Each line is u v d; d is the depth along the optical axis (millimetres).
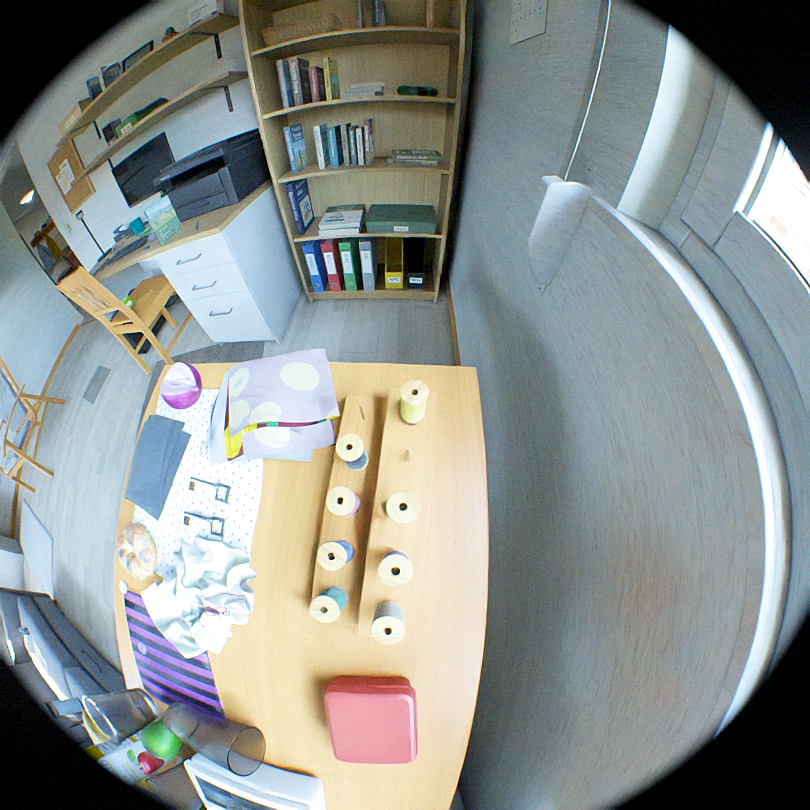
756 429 60
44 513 721
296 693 166
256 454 284
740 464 67
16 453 530
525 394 524
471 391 349
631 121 96
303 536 265
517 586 433
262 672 177
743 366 85
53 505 780
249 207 826
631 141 116
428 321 1395
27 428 718
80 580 593
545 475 416
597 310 280
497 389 701
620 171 159
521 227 480
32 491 746
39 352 1149
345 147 756
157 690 113
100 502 877
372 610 196
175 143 637
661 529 150
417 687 176
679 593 97
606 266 245
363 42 349
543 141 291
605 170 183
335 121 738
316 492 290
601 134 154
